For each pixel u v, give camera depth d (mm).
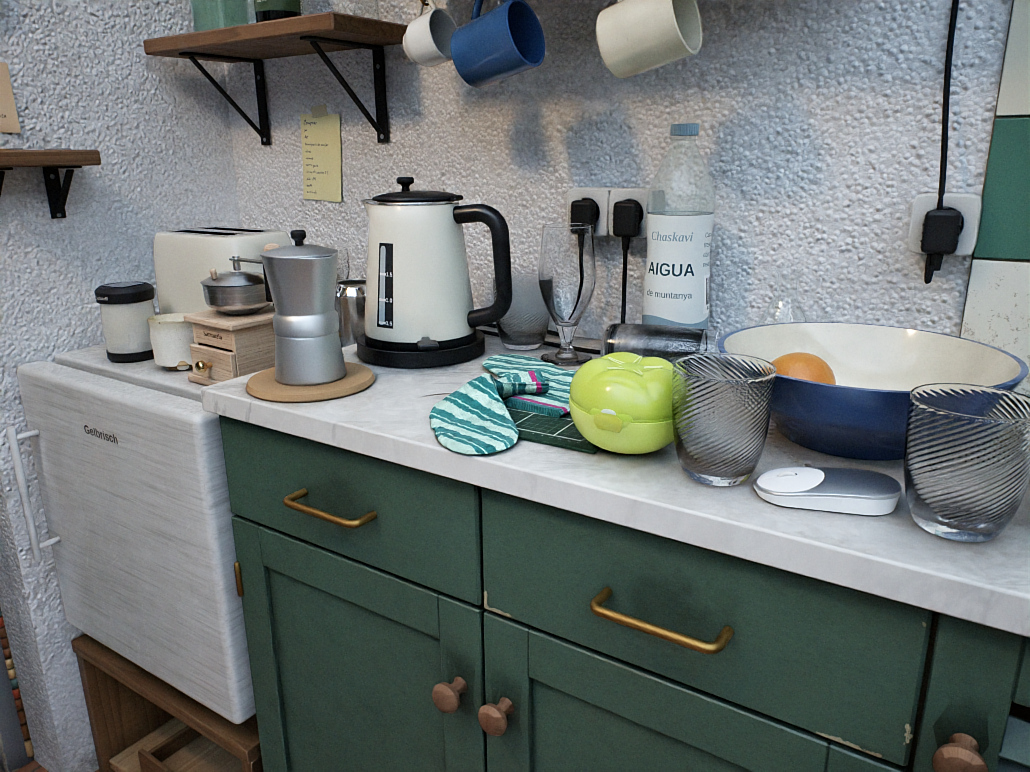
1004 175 836
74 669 1427
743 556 596
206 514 1025
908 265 918
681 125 945
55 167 1225
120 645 1268
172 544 1092
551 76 1117
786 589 598
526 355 1084
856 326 862
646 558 663
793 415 688
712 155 1015
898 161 898
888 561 536
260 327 1078
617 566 682
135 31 1343
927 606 528
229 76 1494
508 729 812
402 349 1028
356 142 1353
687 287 976
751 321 1040
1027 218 834
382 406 874
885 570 538
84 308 1342
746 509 614
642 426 681
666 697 687
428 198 995
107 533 1196
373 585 879
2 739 1465
